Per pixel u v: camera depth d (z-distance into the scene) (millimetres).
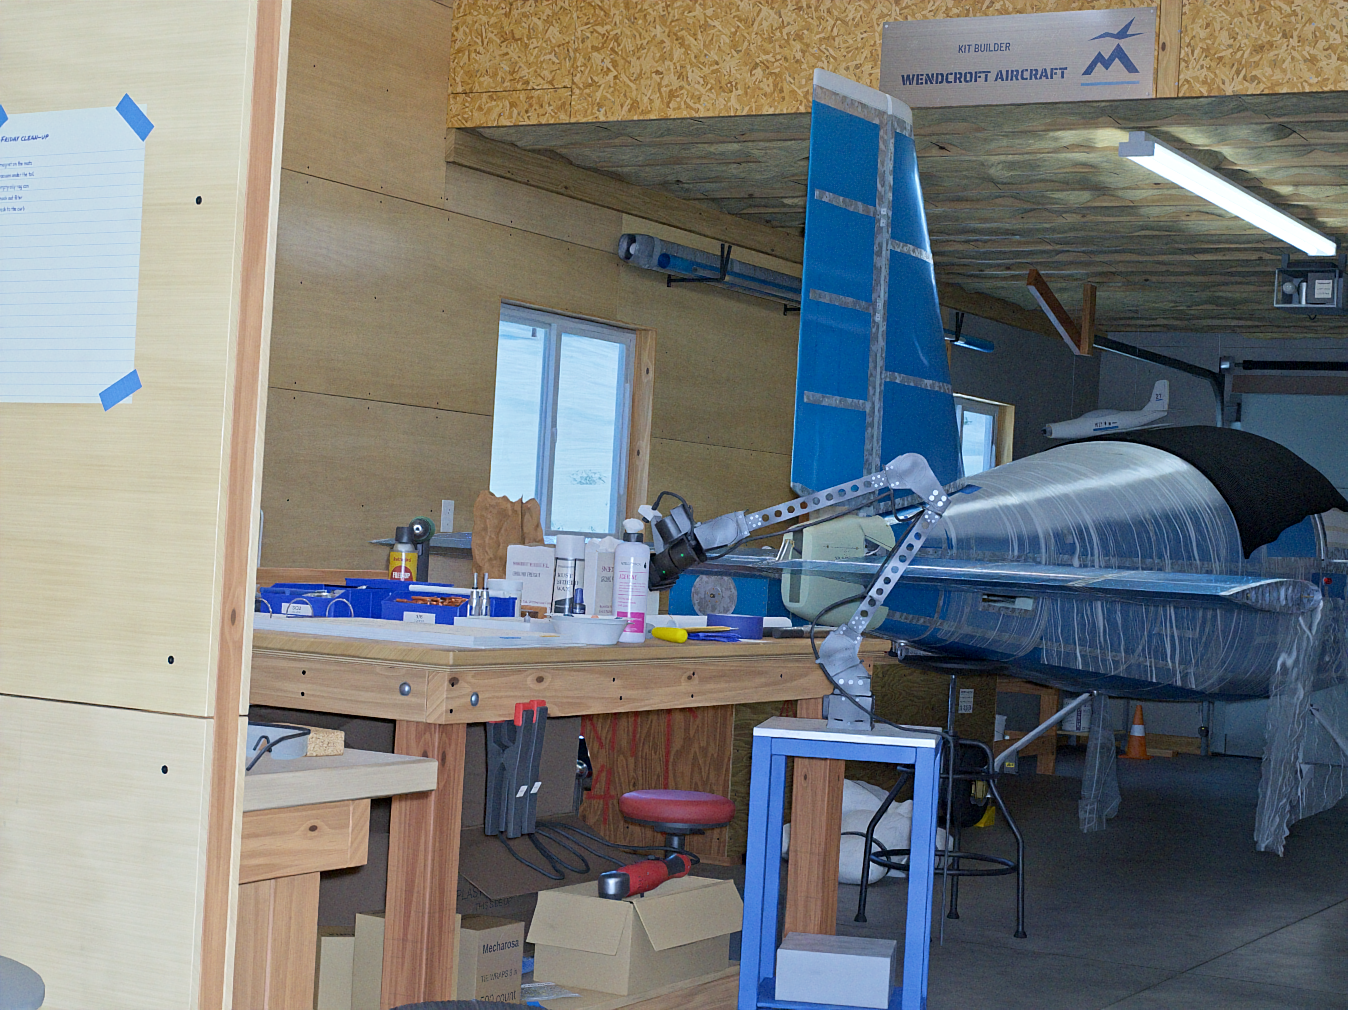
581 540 5036
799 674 5118
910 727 4834
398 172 8177
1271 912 7724
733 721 8075
